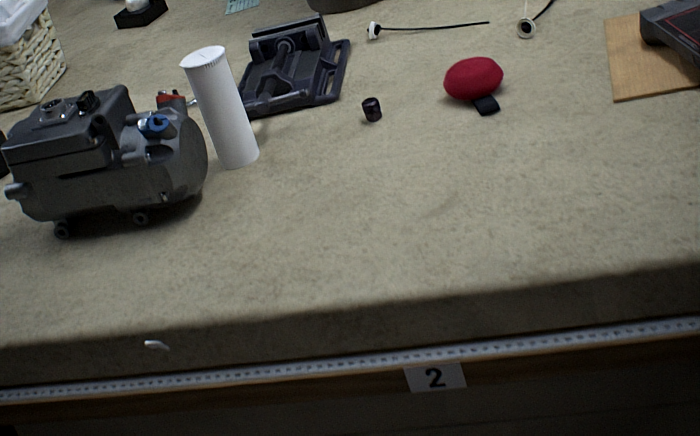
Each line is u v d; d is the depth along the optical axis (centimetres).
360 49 139.1
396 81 125.9
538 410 91.9
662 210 85.1
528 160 99.4
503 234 89.3
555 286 82.2
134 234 110.4
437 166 103.8
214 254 101.4
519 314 84.1
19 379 100.0
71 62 173.9
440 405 94.0
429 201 98.2
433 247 90.9
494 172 99.3
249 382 90.5
